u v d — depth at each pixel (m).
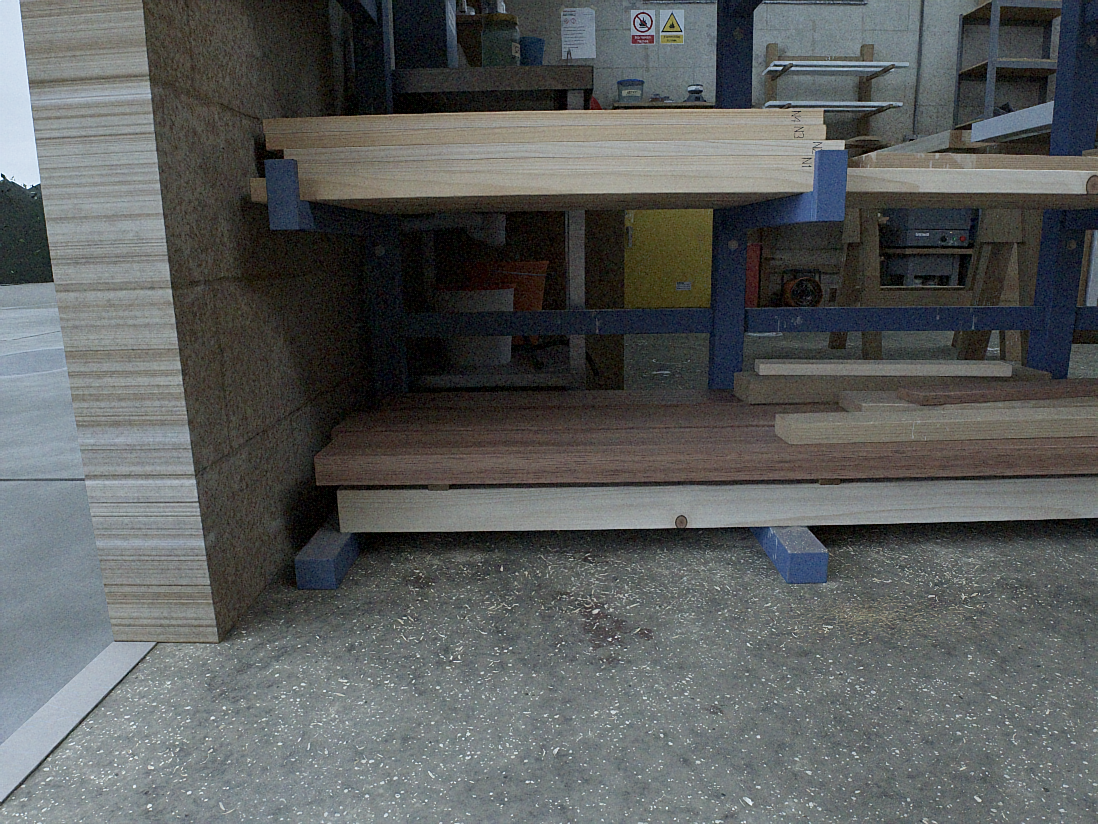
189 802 0.641
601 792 0.653
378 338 1.514
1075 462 1.062
